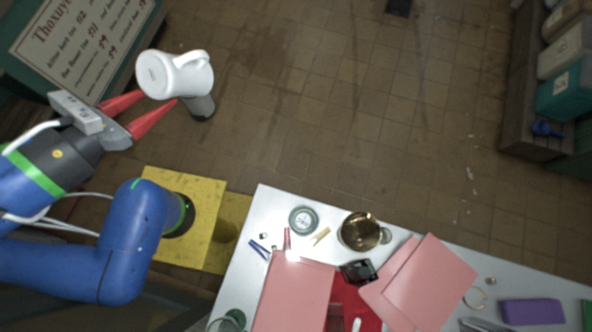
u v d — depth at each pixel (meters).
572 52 1.484
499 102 1.904
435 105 1.894
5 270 0.586
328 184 1.734
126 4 1.617
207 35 2.044
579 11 1.548
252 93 1.911
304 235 0.782
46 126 0.378
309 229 0.799
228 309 0.749
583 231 1.663
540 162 1.767
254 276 0.772
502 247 1.634
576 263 1.612
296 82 1.937
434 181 1.744
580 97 1.422
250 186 1.727
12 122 1.362
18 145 0.371
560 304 0.726
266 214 0.821
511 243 1.641
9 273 0.587
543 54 1.696
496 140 1.824
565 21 1.618
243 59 1.987
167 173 0.928
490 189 1.732
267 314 0.694
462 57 2.004
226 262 1.588
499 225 1.670
